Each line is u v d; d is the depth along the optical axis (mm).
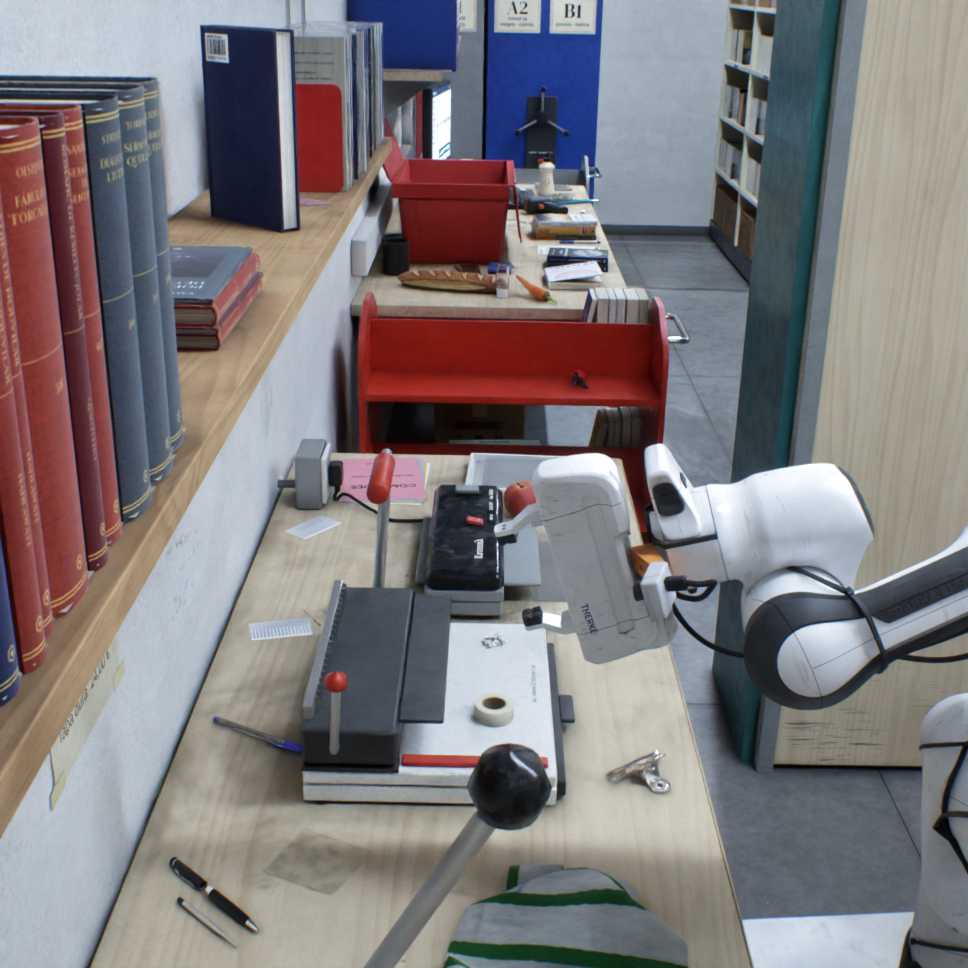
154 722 1474
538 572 1924
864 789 2949
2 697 487
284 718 1601
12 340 490
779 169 2753
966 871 1167
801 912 2555
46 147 522
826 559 1101
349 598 1695
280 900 1287
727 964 1214
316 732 1405
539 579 1901
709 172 9049
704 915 1277
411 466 2414
